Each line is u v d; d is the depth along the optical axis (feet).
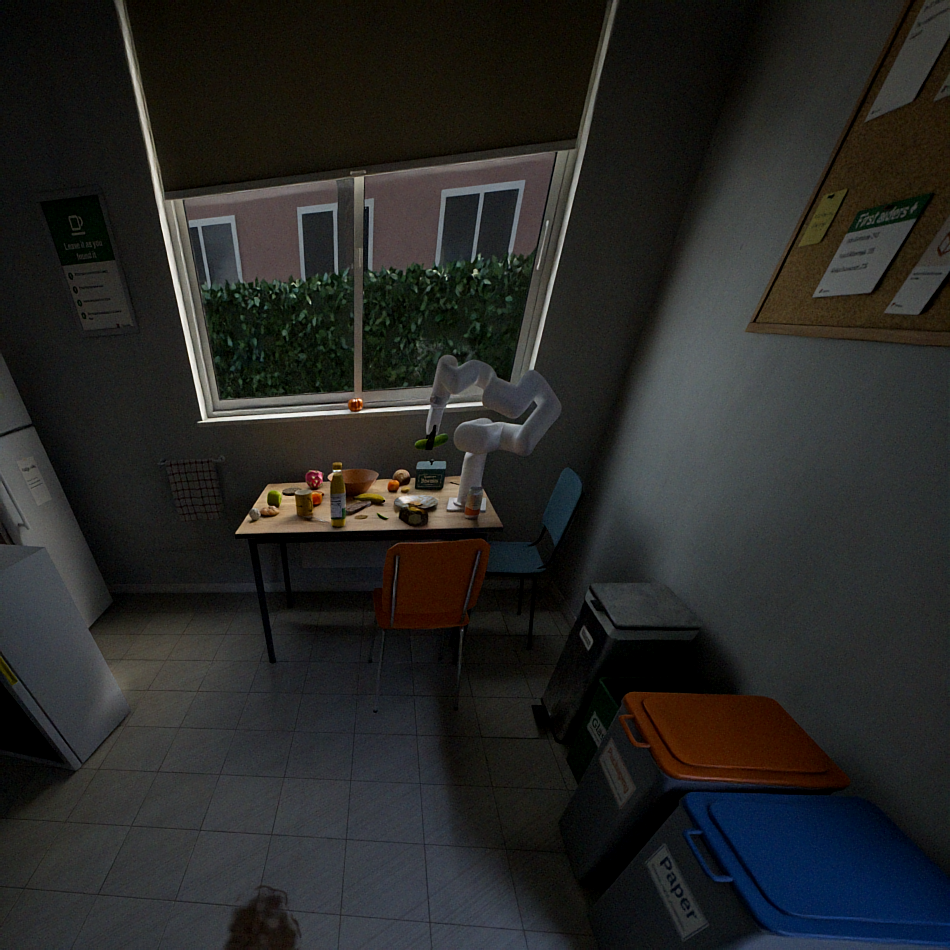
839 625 3.537
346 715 6.941
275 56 5.162
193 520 8.968
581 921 4.452
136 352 7.234
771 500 4.195
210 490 8.504
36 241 6.409
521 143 5.423
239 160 5.752
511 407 4.861
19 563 4.995
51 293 6.810
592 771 4.432
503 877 4.842
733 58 4.796
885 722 3.195
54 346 7.292
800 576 3.879
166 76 5.341
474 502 5.863
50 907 4.934
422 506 6.519
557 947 4.290
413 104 5.301
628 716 3.678
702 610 5.022
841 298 3.587
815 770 3.117
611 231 5.770
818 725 3.672
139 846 5.439
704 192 5.255
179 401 7.672
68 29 5.102
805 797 2.992
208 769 6.297
